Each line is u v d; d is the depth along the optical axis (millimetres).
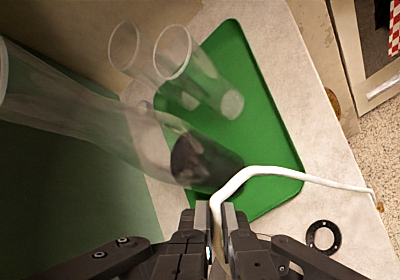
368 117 1191
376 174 1185
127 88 484
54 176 334
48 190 322
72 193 347
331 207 338
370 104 1092
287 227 363
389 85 968
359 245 325
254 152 377
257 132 374
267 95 363
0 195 278
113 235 376
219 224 124
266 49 368
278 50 360
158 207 462
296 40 349
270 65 366
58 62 403
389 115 1155
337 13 630
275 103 341
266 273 72
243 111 382
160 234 454
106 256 67
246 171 125
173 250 77
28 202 298
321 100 338
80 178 364
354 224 327
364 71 868
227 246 106
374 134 1183
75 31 375
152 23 403
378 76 922
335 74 782
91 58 416
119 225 390
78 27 372
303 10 557
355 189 266
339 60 735
